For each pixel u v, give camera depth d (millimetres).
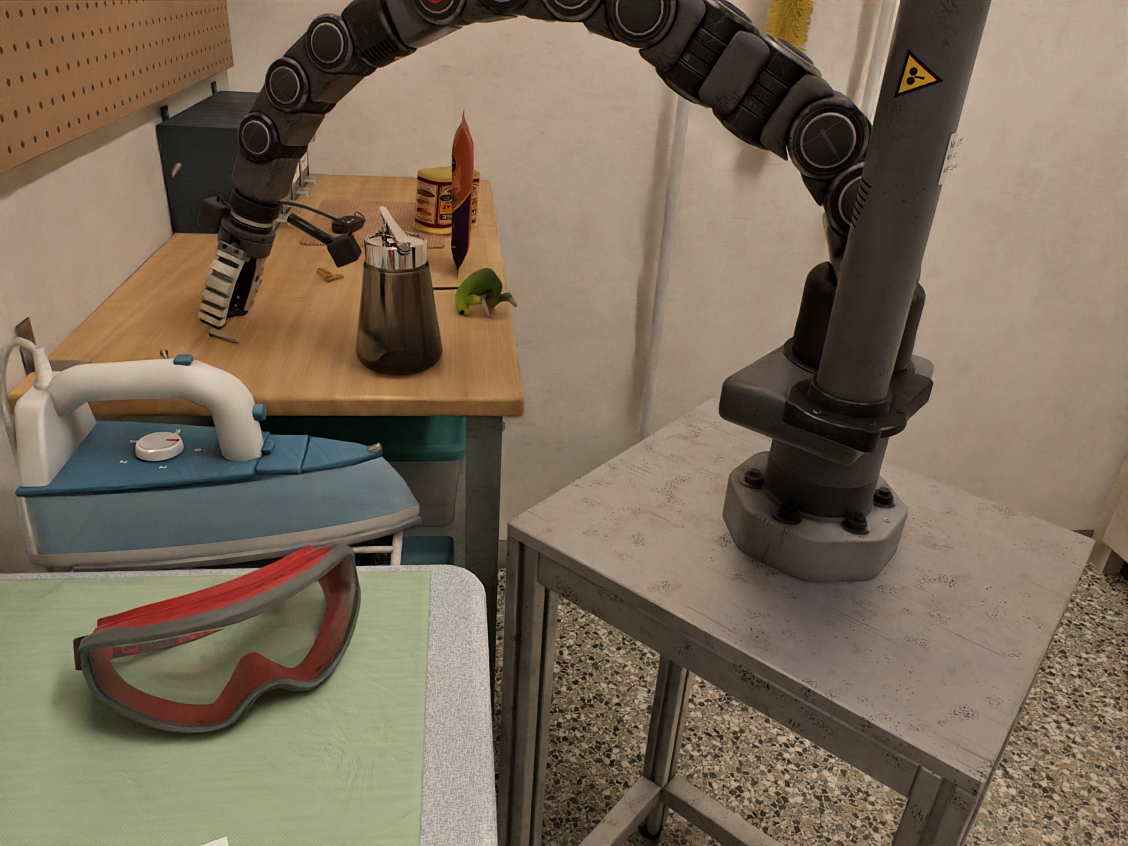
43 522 609
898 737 610
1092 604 2055
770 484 795
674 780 1365
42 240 815
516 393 804
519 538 812
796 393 657
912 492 908
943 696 646
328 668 519
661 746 1319
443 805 453
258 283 881
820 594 746
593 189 1642
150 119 1103
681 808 1340
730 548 798
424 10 680
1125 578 2155
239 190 794
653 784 1355
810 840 1441
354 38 706
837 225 663
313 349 865
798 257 1755
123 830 428
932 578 776
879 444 622
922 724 620
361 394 782
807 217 1717
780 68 627
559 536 799
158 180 1133
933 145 538
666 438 982
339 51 712
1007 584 775
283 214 1275
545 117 1569
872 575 767
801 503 768
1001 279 1831
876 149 555
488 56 1509
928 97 524
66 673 517
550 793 1492
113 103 929
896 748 614
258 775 461
